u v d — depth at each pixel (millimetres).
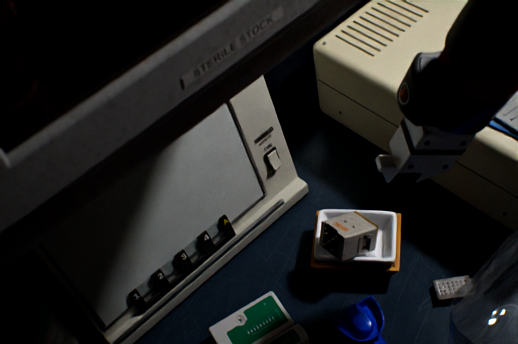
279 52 620
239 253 1031
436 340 899
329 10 639
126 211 873
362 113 1064
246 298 981
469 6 623
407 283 957
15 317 822
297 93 1162
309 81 1168
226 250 996
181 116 574
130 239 896
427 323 916
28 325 821
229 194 984
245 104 934
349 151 1125
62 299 1012
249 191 1009
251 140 970
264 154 998
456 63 643
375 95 1004
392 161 802
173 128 575
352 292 961
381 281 965
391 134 1039
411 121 698
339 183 1086
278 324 919
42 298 847
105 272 891
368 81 997
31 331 824
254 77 614
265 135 983
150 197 890
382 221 984
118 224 873
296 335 905
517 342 881
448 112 682
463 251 975
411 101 685
